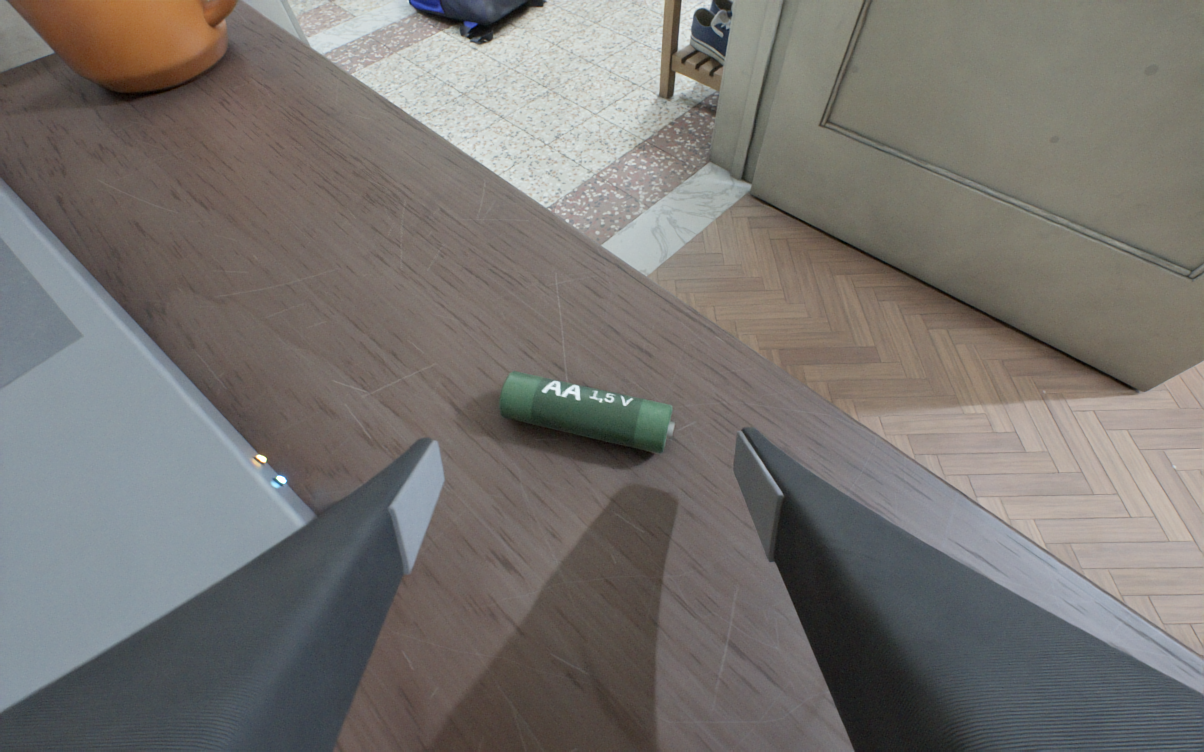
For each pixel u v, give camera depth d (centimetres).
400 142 23.1
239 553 11.7
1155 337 87.1
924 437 92.3
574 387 14.3
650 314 17.3
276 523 12.1
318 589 7.4
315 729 6.9
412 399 15.9
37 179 22.8
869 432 14.7
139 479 12.8
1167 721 5.2
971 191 92.1
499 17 175.2
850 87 95.7
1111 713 5.3
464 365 16.5
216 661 6.2
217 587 7.5
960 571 7.4
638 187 132.1
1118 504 84.6
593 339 16.8
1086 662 5.9
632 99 153.5
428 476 11.4
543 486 14.2
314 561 8.0
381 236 19.9
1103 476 87.2
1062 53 72.9
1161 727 5.2
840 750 10.8
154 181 22.3
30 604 11.3
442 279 18.5
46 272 16.9
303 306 18.1
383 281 18.6
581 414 13.9
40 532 12.2
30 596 11.4
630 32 175.1
